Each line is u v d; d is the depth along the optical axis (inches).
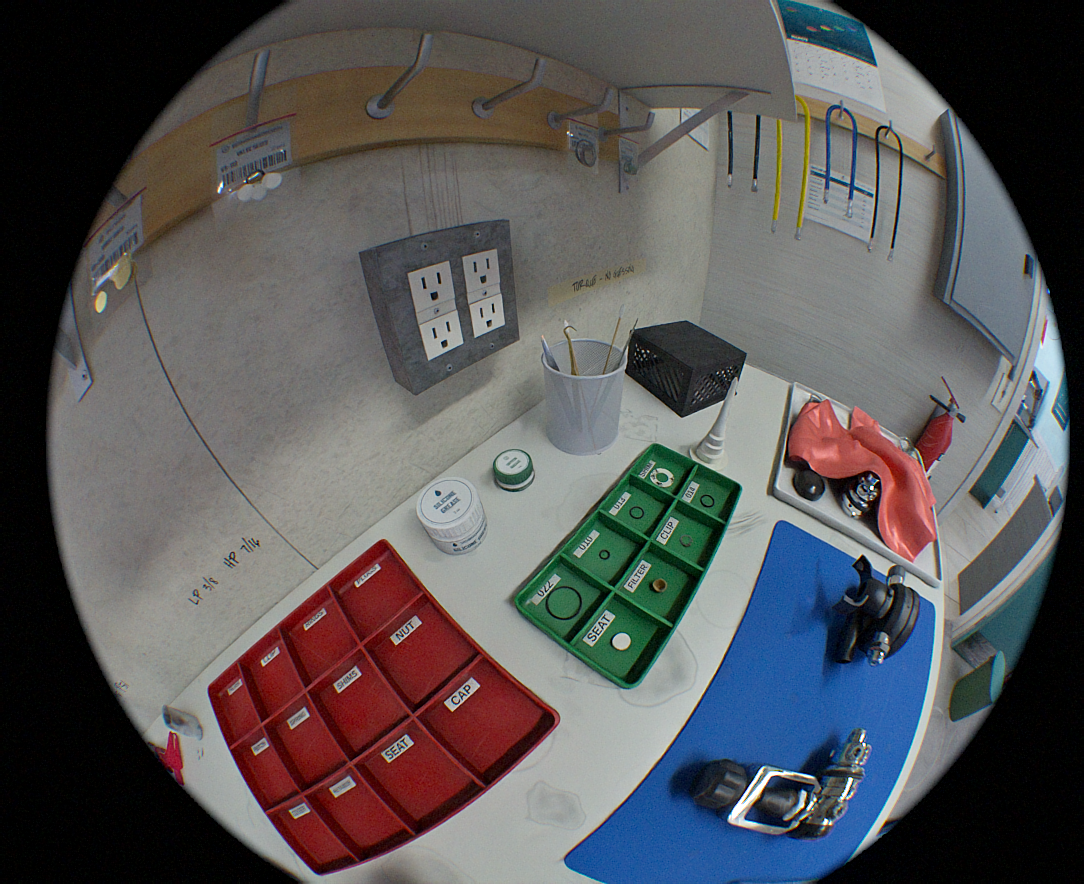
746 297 30.74
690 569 8.92
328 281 6.40
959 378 13.43
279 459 7.05
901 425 22.36
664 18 2.71
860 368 24.34
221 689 3.86
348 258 6.54
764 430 14.49
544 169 9.90
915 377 18.83
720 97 7.91
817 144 13.90
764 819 2.31
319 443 8.11
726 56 3.99
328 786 3.06
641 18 2.96
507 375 14.03
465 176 7.83
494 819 3.63
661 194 17.33
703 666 6.88
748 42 2.57
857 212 15.60
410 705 5.79
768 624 7.35
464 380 12.16
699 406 15.75
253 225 3.85
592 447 13.40
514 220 10.30
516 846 2.91
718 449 12.16
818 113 10.80
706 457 12.50
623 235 16.17
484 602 8.85
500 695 6.54
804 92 10.06
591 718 6.11
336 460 8.84
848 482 10.20
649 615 7.78
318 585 8.68
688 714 5.85
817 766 3.06
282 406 6.68
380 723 5.39
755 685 5.98
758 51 2.85
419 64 2.68
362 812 2.78
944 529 35.39
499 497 12.04
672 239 21.44
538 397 16.61
